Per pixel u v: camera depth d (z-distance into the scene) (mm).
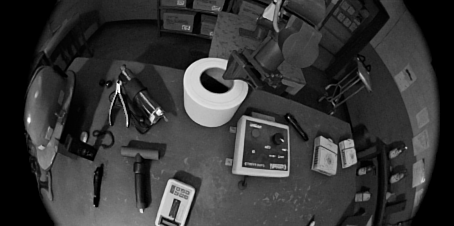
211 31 1570
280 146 350
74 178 164
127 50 1369
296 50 165
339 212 350
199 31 1639
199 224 256
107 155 251
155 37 1586
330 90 2221
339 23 2384
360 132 1402
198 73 307
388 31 771
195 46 1678
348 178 436
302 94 1851
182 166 311
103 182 215
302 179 379
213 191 305
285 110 475
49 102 87
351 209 367
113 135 279
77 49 908
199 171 318
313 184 380
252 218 294
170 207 236
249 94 458
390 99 1033
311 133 468
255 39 579
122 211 203
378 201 796
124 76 282
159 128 332
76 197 138
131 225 194
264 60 253
